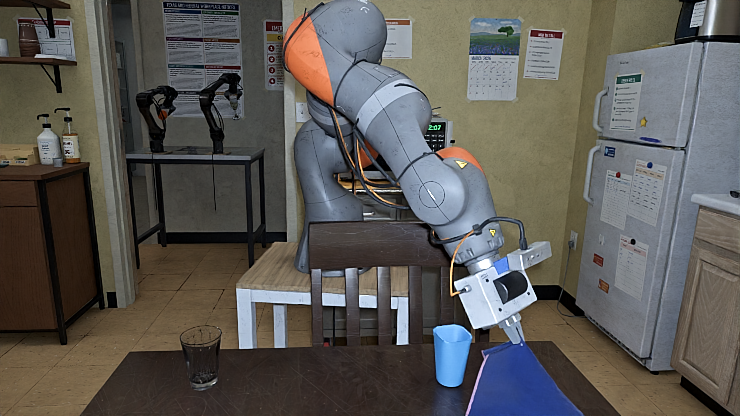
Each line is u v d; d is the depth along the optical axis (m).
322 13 0.885
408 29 2.670
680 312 2.109
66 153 2.565
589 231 2.680
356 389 0.861
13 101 2.578
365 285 1.251
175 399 0.822
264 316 2.812
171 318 2.763
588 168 2.597
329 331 2.322
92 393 2.056
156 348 2.432
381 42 0.952
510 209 2.972
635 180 2.279
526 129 2.863
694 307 2.012
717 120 2.008
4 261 2.300
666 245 2.123
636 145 2.274
